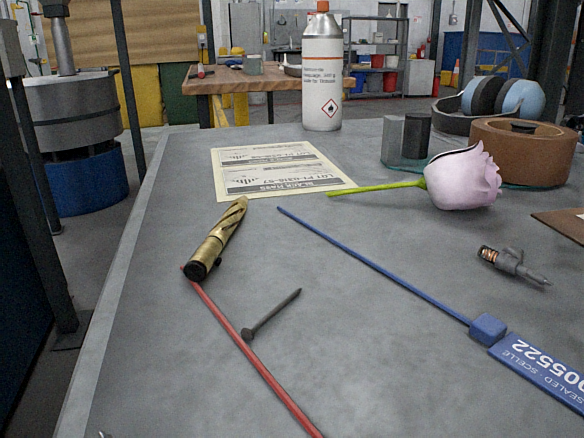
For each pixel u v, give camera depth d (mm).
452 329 191
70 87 2202
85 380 163
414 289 219
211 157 488
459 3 10461
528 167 354
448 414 146
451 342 183
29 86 2095
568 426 136
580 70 2042
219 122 5397
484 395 153
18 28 8296
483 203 302
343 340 187
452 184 301
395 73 7256
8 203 1220
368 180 399
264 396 157
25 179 1187
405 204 339
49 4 2205
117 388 160
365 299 216
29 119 2008
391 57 7144
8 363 1093
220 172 427
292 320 201
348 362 173
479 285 225
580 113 2089
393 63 7194
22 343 1197
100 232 2290
